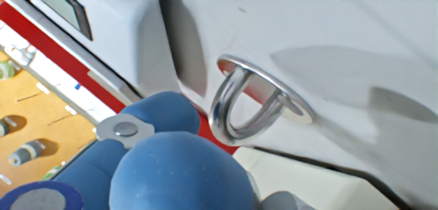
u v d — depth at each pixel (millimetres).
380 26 71
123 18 137
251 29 115
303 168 196
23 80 2349
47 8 188
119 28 145
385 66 81
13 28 394
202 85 262
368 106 103
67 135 2350
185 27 166
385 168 137
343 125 130
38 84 2355
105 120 120
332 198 153
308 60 105
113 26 148
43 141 2335
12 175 2307
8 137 2320
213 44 157
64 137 2347
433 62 69
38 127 2338
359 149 140
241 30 122
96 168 103
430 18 61
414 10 62
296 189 185
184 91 362
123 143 113
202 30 152
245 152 318
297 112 147
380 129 111
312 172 184
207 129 415
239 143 157
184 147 63
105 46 175
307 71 112
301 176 191
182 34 180
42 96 2352
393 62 78
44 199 91
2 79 2259
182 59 233
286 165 219
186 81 299
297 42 100
